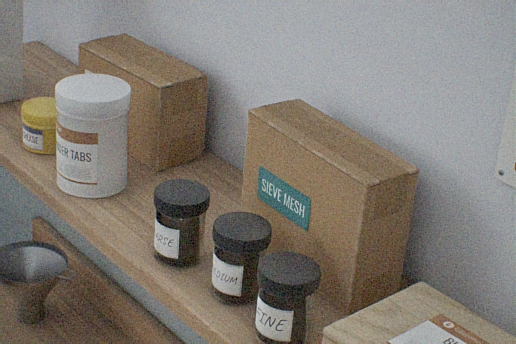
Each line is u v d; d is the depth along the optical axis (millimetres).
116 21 1664
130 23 1632
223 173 1472
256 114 1244
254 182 1279
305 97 1344
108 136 1343
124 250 1268
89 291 1917
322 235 1188
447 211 1194
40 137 1466
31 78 1724
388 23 1197
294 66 1346
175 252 1228
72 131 1335
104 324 1869
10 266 1858
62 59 1811
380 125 1248
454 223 1190
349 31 1251
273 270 1087
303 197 1201
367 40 1231
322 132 1211
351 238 1146
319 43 1298
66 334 1832
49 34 1855
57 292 1946
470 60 1114
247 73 1428
